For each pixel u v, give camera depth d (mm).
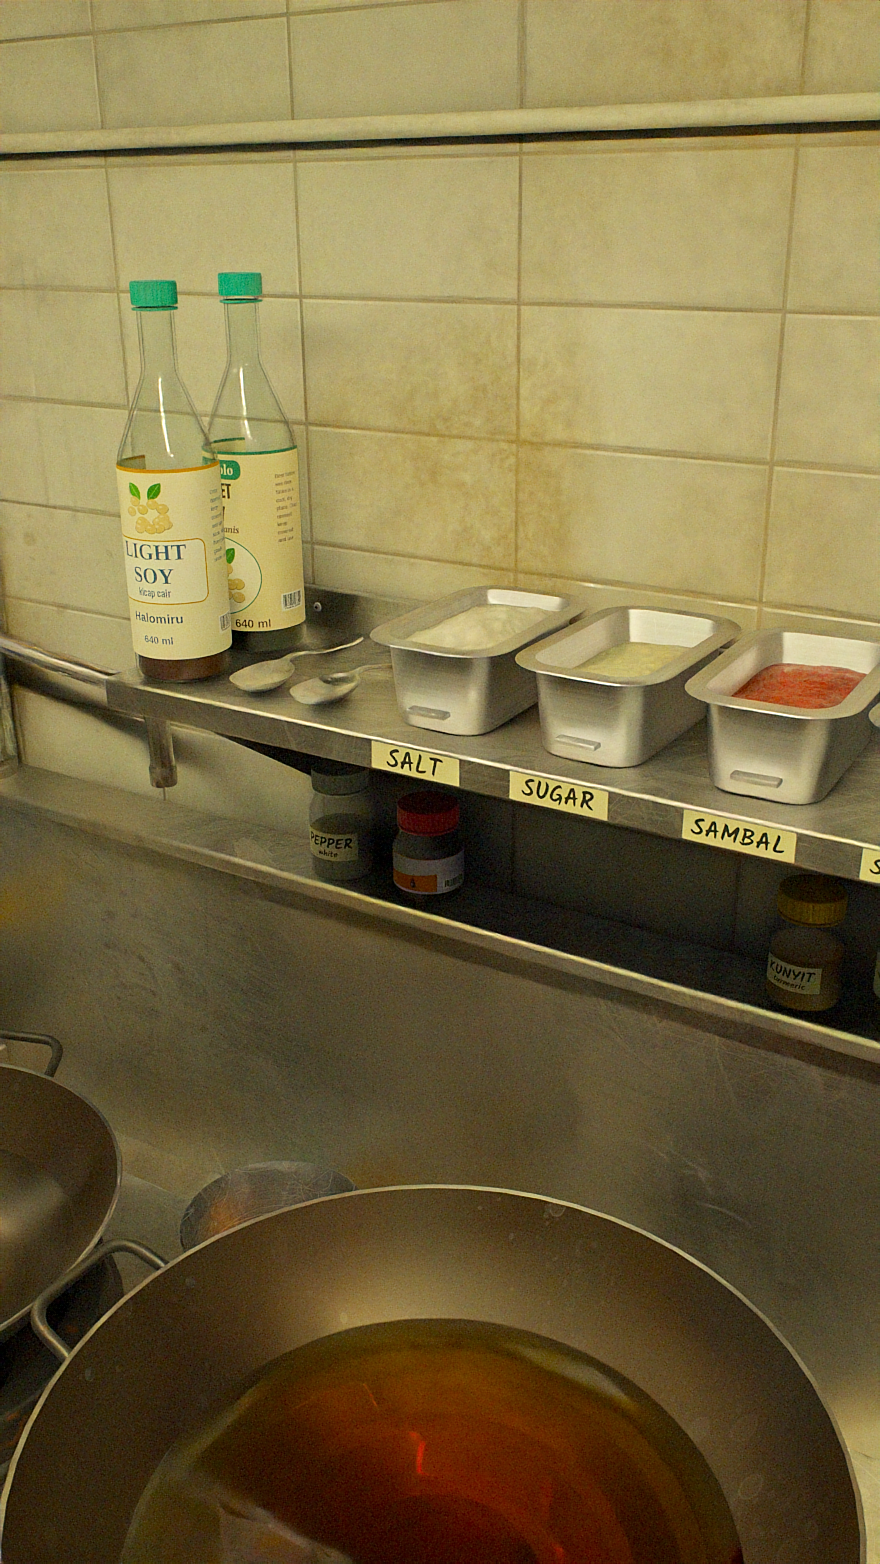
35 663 1333
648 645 991
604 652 987
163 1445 932
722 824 836
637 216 954
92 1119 1224
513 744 942
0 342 1315
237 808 1353
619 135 942
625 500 1029
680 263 949
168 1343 970
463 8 970
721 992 1048
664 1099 1131
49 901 1480
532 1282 1040
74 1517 853
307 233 1097
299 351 1138
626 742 889
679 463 997
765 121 874
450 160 1013
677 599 1033
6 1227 1219
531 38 952
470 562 1118
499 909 1175
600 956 1100
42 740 1476
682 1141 1136
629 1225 1022
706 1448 925
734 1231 1138
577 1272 1031
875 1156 1043
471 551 1114
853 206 879
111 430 1277
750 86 888
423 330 1071
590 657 980
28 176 1229
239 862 1269
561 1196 1227
